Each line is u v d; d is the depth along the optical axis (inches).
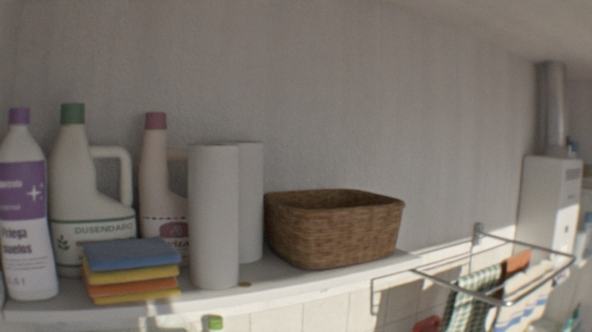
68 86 27.12
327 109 38.62
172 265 22.71
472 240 48.01
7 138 18.32
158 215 27.42
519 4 33.02
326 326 41.49
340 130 39.59
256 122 35.24
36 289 19.17
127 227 25.98
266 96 35.43
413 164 45.05
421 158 45.63
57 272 23.77
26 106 25.52
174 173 32.18
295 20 35.99
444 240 49.56
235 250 25.64
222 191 24.44
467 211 51.48
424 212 46.88
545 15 34.01
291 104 36.70
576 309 62.48
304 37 36.63
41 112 26.24
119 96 29.30
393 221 31.07
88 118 28.26
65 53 26.62
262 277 27.51
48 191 23.07
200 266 24.82
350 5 38.79
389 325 46.41
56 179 22.80
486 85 51.42
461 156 49.52
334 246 28.84
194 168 24.38
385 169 42.98
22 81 25.07
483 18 40.64
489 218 54.75
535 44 47.14
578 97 66.34
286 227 29.67
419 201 46.21
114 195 29.90
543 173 54.52
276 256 32.37
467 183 50.79
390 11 41.45
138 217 31.02
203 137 33.08
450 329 34.51
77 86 27.50
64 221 23.33
